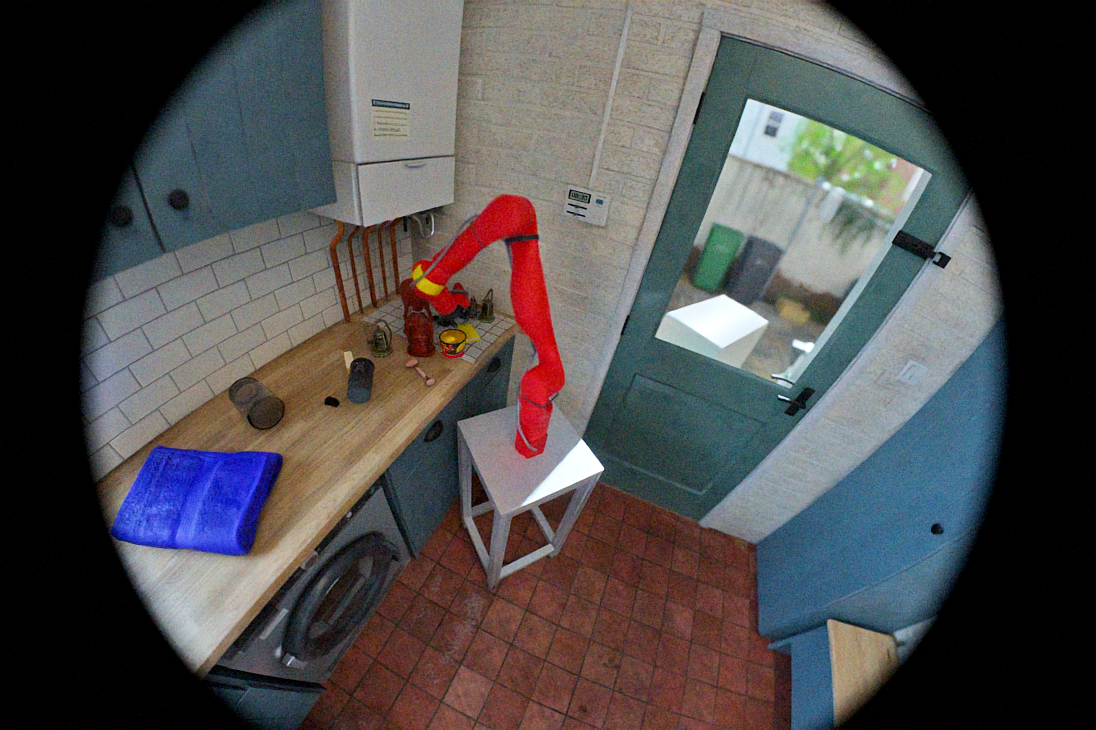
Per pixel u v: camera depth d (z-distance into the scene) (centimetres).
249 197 52.4
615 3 71.7
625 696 110.0
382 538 100.2
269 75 44.8
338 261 112.1
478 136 108.3
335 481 73.8
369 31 58.6
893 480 95.6
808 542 127.2
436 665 110.0
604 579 147.8
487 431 106.2
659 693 111.4
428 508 127.6
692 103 79.3
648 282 115.6
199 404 79.6
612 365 141.8
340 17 53.6
